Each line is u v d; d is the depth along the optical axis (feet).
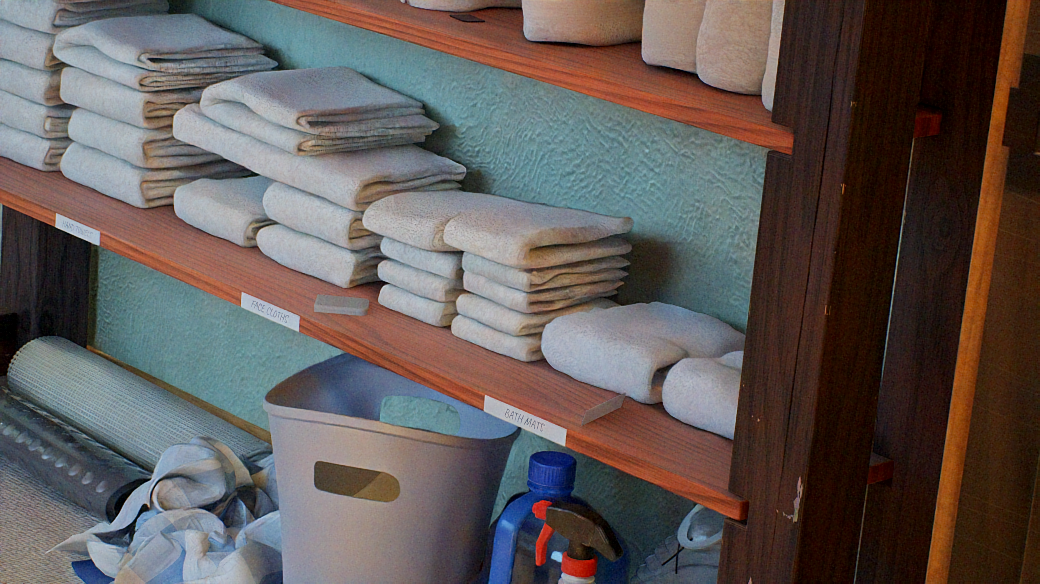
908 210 7.901
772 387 7.485
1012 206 3.721
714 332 8.681
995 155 3.756
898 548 8.098
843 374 7.426
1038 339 3.718
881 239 7.384
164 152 10.234
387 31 8.534
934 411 7.927
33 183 10.485
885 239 7.397
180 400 10.925
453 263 8.982
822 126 7.226
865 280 7.382
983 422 3.808
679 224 9.078
